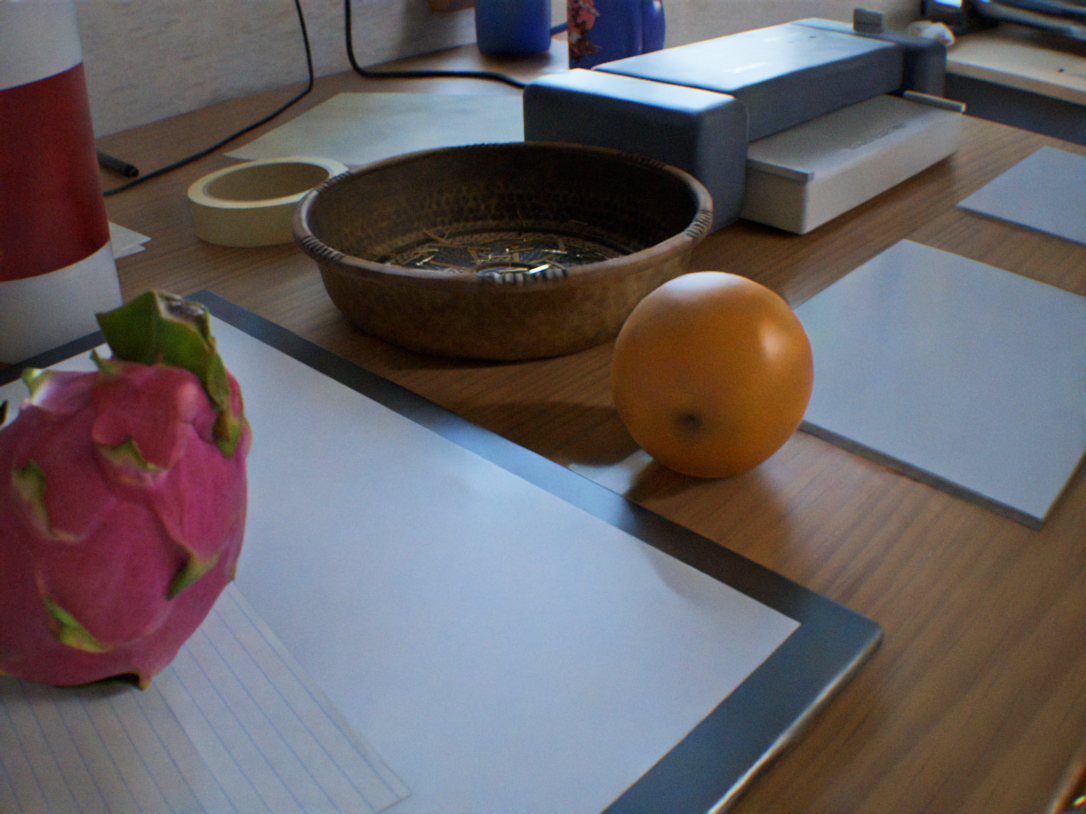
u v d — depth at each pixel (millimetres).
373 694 258
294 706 255
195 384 216
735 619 272
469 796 227
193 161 753
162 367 218
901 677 262
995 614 278
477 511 325
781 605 276
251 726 250
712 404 314
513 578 295
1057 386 383
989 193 596
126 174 722
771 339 313
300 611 288
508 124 779
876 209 583
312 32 997
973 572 296
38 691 262
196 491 219
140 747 244
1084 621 270
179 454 213
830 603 274
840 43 663
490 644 272
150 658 239
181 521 217
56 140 422
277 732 247
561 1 1220
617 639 269
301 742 244
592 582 291
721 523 330
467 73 942
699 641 266
